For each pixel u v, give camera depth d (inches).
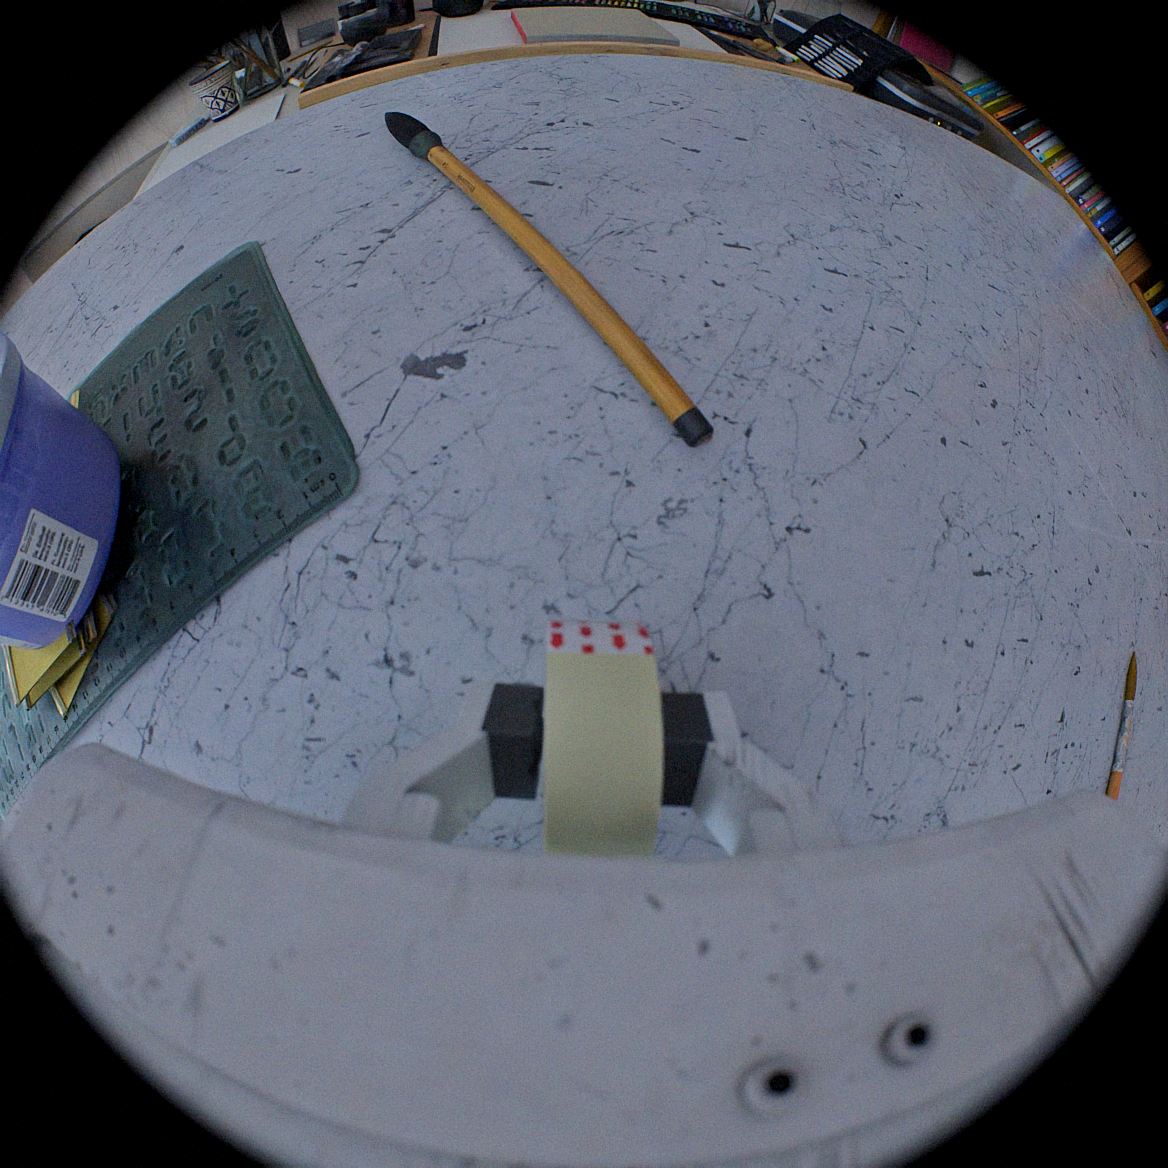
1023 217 9.06
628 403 5.92
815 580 5.71
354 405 5.67
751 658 5.49
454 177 6.12
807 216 7.03
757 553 5.71
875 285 6.82
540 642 5.35
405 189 6.47
